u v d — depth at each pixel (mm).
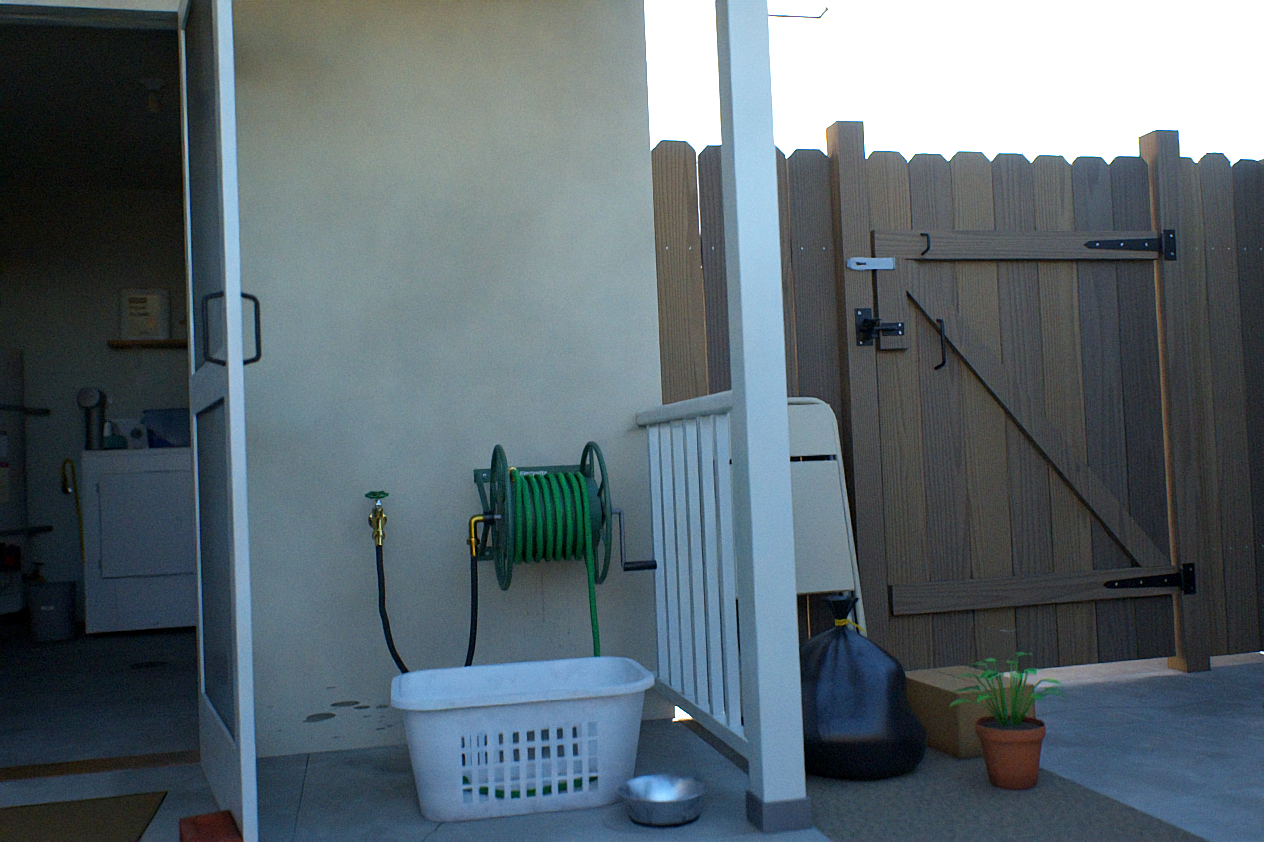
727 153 2355
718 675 2701
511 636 3210
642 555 3306
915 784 2548
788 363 3432
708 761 2814
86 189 6315
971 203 3552
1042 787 2486
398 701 2394
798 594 3178
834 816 2348
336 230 3146
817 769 2607
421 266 3195
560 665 2787
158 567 5543
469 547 3194
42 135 5331
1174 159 3694
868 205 3474
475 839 2299
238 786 2224
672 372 3349
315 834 2374
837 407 3462
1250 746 2742
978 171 3562
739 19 2325
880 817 2330
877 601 3396
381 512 3075
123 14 3096
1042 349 3588
